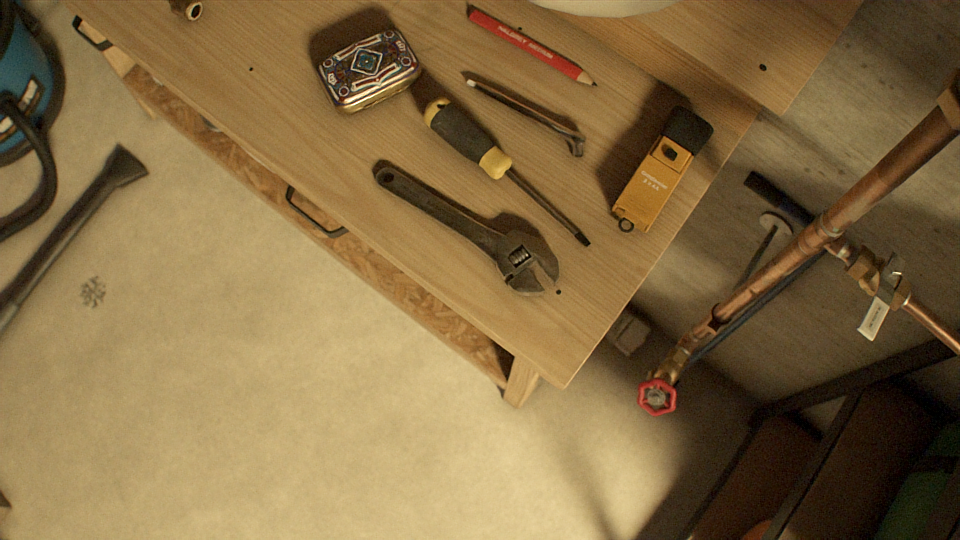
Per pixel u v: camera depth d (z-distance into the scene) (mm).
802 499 917
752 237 974
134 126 1634
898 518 805
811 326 1051
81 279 1521
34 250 1541
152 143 1620
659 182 742
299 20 828
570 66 802
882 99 611
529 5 834
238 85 802
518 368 1082
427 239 748
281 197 1364
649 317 1486
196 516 1375
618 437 1432
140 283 1520
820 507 912
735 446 1425
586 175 770
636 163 775
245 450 1418
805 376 1201
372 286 1375
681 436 1432
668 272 1252
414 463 1416
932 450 847
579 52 815
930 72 543
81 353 1471
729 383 1464
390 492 1399
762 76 652
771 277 692
